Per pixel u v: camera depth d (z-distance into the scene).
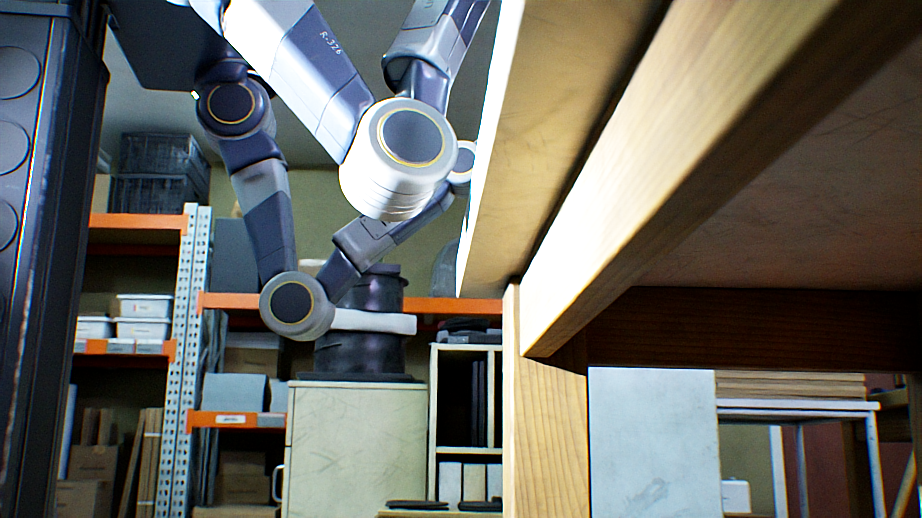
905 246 0.718
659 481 1.895
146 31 1.063
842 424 2.748
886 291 0.889
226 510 3.994
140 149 4.505
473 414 2.142
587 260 0.500
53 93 0.863
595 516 1.878
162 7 1.006
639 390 1.945
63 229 0.897
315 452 2.252
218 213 4.978
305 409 2.281
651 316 0.884
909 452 4.593
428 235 4.929
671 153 0.333
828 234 0.689
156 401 4.708
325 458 2.248
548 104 0.458
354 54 3.715
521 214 0.656
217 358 4.635
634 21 0.372
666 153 0.340
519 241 0.733
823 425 4.634
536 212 0.650
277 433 4.657
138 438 4.090
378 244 1.104
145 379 4.740
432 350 2.160
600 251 0.463
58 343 0.899
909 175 0.551
